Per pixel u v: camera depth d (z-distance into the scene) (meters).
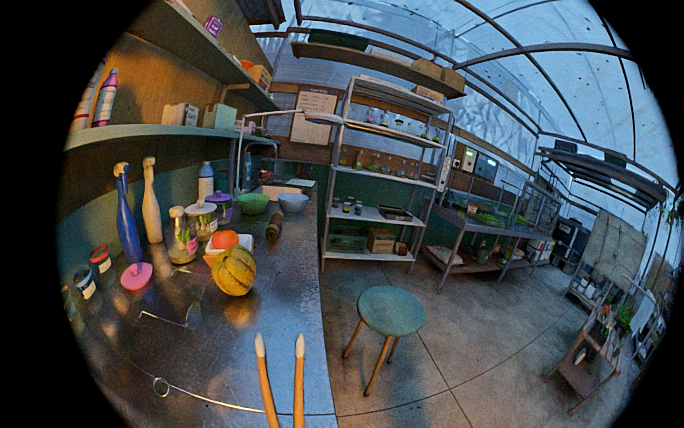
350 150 1.966
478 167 1.872
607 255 1.295
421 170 2.250
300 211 0.838
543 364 0.929
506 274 2.589
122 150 0.191
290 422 0.134
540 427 0.377
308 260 0.489
